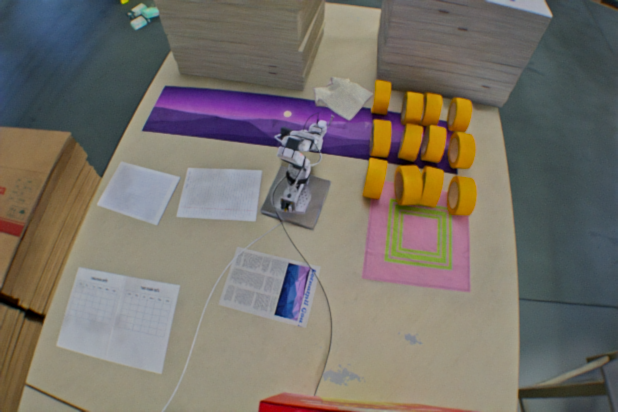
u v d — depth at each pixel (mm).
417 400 797
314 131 1002
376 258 977
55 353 843
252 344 873
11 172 1096
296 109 1233
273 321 901
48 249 1149
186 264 975
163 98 1276
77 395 793
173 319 901
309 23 1165
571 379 1426
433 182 963
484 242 992
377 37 1423
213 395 810
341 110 1222
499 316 888
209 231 1022
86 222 1037
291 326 894
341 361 850
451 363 836
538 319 1585
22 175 1088
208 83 1307
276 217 1035
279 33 1068
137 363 843
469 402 786
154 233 1020
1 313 915
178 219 1041
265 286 945
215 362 850
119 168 1126
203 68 1288
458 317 893
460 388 805
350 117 1210
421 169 1113
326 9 1529
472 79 1153
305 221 1014
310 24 1182
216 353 861
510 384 799
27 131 1187
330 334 883
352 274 958
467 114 1093
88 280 948
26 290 1018
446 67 1136
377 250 987
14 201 1038
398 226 1021
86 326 884
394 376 828
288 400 484
